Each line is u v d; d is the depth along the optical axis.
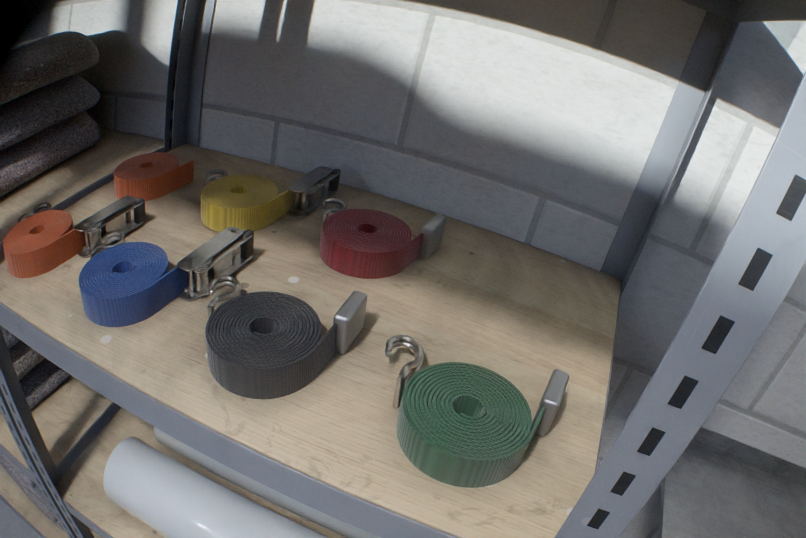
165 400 0.395
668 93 0.603
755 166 0.631
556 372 0.500
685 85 0.587
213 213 0.580
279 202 0.634
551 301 0.673
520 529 0.414
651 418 0.284
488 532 0.404
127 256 0.460
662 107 0.617
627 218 0.719
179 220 0.592
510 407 0.462
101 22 0.624
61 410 0.793
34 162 0.553
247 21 0.626
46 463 0.654
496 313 0.620
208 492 0.691
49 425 0.758
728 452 0.921
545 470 0.467
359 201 0.740
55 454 0.725
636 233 0.729
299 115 0.719
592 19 0.564
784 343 0.776
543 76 0.626
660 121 0.629
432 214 0.764
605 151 0.672
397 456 0.433
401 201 0.772
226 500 0.694
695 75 0.576
